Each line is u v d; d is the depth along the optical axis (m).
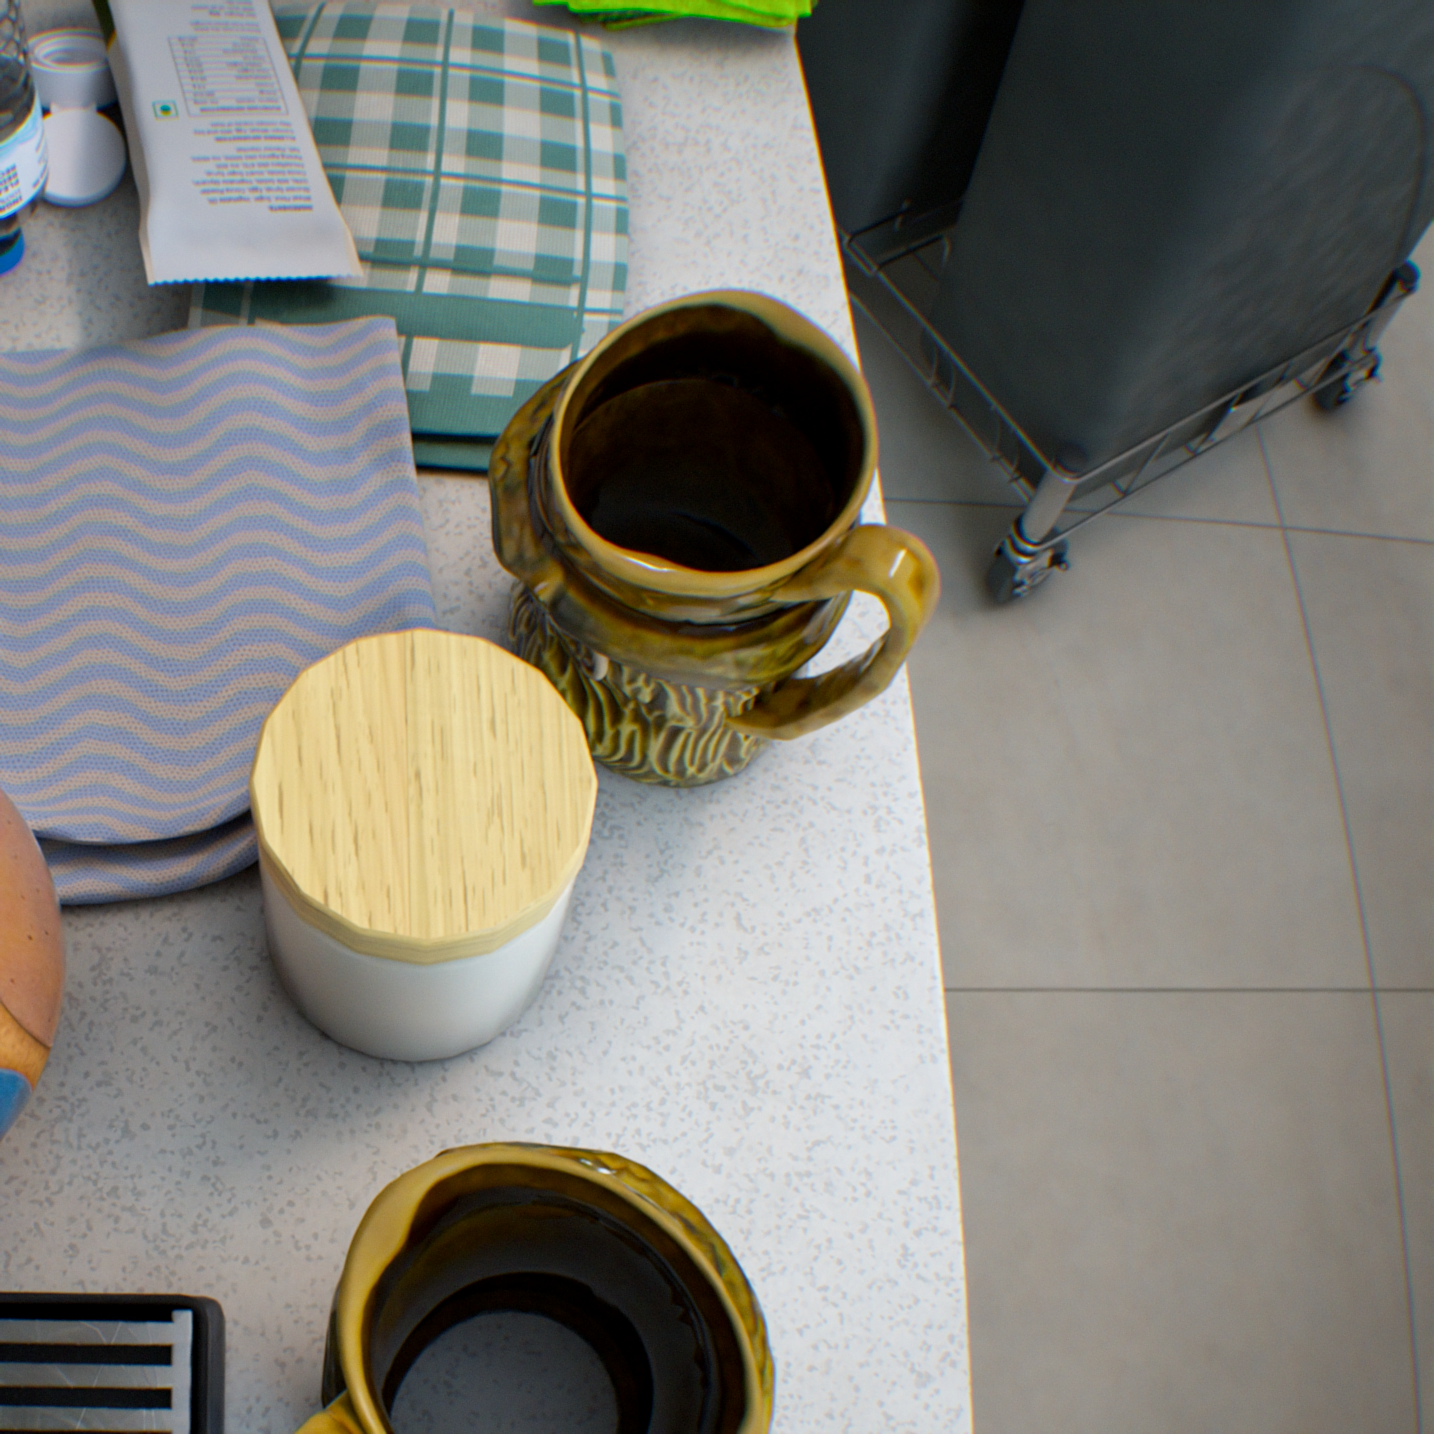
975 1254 1.501
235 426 0.690
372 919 0.527
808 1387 0.594
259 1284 0.611
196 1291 0.611
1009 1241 1.503
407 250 0.713
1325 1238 1.489
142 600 0.678
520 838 0.532
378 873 0.530
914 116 1.441
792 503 0.595
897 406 1.737
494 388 0.692
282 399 0.688
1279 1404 1.450
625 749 0.631
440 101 0.736
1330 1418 1.444
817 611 0.558
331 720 0.544
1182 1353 1.468
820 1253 0.606
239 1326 0.607
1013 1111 1.534
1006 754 1.628
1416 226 1.386
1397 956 1.559
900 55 1.377
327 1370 0.507
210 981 0.641
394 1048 0.614
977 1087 1.542
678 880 0.645
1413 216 1.360
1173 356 1.368
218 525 0.686
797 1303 0.602
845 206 1.577
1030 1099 1.537
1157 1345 1.471
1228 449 1.718
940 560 1.686
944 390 1.742
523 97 0.737
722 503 0.626
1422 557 1.679
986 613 1.669
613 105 0.734
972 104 1.470
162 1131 0.627
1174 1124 1.525
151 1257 0.615
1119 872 1.592
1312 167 1.166
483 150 0.727
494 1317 0.605
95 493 0.692
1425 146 1.224
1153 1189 1.509
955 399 1.591
